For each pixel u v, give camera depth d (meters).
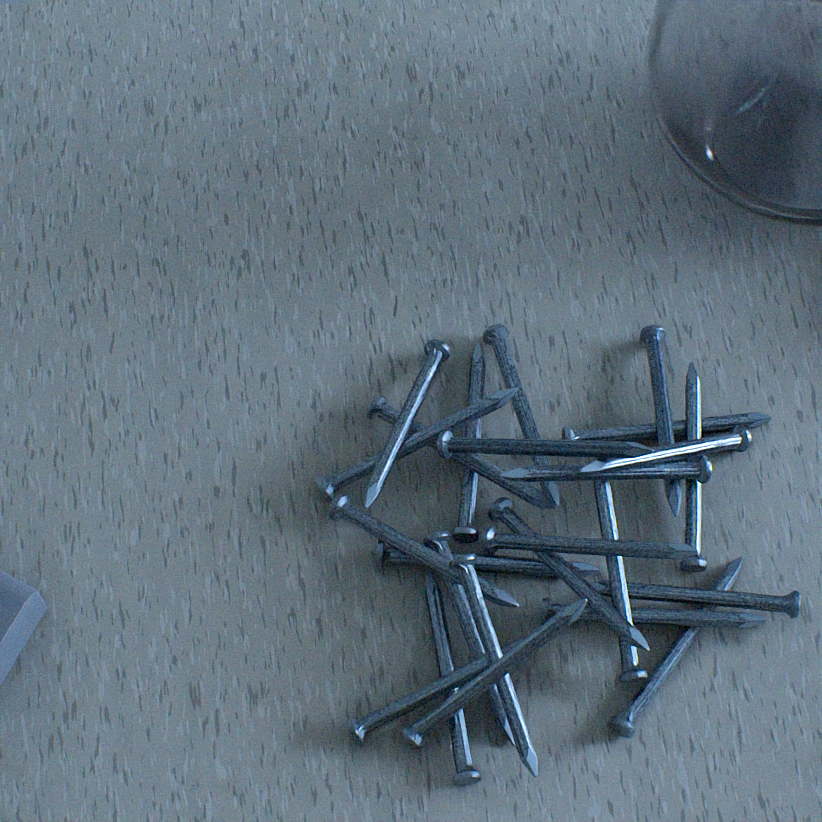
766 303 0.435
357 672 0.397
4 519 0.414
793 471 0.416
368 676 0.396
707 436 0.420
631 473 0.399
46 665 0.399
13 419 0.425
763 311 0.434
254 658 0.399
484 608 0.387
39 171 0.456
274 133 0.459
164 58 0.470
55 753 0.390
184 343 0.433
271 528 0.412
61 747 0.390
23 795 0.385
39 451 0.422
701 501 0.413
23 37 0.475
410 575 0.407
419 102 0.462
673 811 0.382
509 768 0.387
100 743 0.391
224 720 0.393
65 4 0.480
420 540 0.410
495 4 0.476
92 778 0.387
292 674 0.397
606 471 0.392
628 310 0.435
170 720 0.393
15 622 0.389
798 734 0.388
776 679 0.394
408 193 0.450
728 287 0.437
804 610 0.401
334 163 0.455
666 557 0.383
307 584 0.406
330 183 0.452
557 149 0.455
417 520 0.412
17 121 0.463
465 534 0.405
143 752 0.390
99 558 0.410
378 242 0.444
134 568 0.408
